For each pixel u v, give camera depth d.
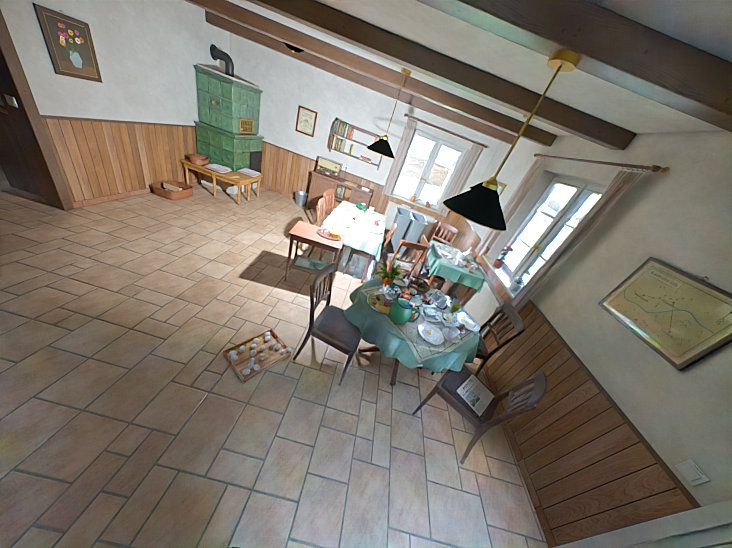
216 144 4.110
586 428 1.574
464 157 4.720
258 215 4.149
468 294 3.273
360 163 4.868
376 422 1.865
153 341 1.834
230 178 3.982
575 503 1.501
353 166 4.913
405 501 1.517
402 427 1.896
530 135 2.911
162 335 1.894
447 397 1.757
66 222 2.574
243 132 4.322
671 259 1.449
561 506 1.567
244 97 4.061
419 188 5.157
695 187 1.457
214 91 3.790
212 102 3.816
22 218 2.430
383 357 2.421
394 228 3.174
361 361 2.293
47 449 1.233
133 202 3.274
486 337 2.893
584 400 1.640
